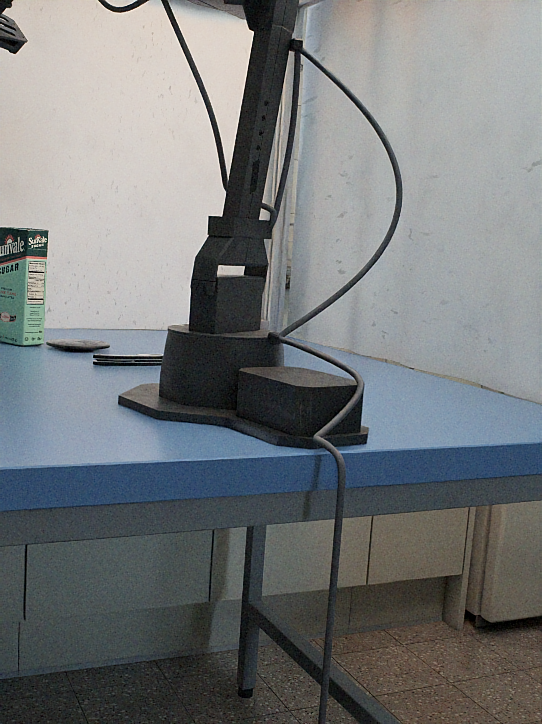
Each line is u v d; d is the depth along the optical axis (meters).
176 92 1.657
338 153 1.600
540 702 1.917
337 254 1.608
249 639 1.839
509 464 0.879
